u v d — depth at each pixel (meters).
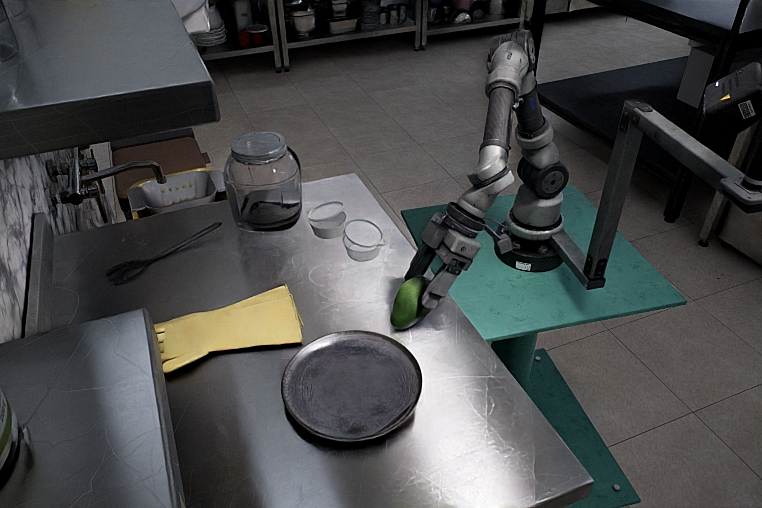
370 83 4.295
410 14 5.108
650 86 3.576
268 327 1.005
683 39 4.986
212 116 0.330
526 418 0.872
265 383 0.930
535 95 1.169
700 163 0.870
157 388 0.256
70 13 0.424
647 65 3.854
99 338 0.279
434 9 4.815
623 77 3.695
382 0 4.943
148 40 0.374
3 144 0.297
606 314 1.281
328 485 0.791
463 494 0.778
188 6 1.235
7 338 0.880
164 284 1.124
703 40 2.438
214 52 4.240
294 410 0.870
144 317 0.291
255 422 0.872
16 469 0.225
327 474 0.804
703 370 2.121
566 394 2.026
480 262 1.429
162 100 0.315
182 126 0.327
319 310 1.062
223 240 1.234
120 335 0.281
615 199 1.117
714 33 2.374
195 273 1.149
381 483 0.792
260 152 1.160
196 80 0.319
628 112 1.021
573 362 2.158
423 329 1.021
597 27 5.271
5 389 0.256
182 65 0.338
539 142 1.231
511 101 1.006
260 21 4.864
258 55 4.794
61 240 1.241
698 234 2.776
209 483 0.795
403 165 3.330
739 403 2.004
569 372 2.121
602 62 4.578
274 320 1.019
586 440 1.881
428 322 1.034
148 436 0.236
